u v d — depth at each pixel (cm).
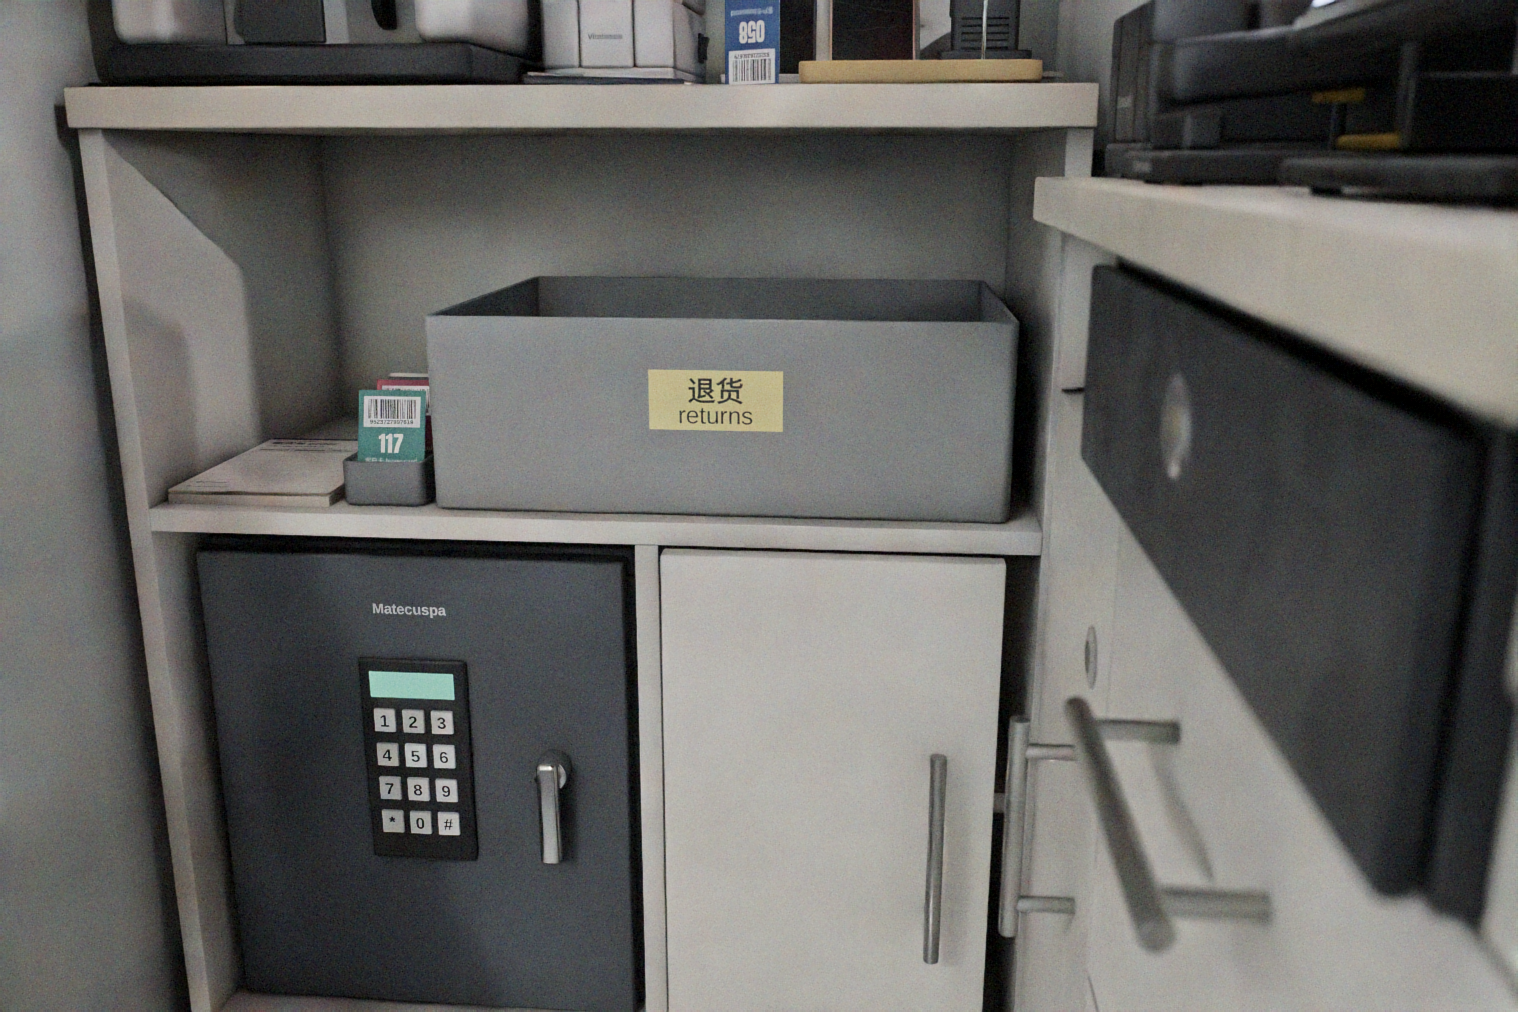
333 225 132.0
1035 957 94.3
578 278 127.4
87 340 98.5
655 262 129.9
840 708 97.5
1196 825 49.7
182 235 104.5
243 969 117.9
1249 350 36.1
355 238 132.1
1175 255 45.0
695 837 101.5
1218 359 39.4
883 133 112.7
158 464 101.8
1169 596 55.1
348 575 104.1
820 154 125.8
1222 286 38.8
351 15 99.9
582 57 103.7
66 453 96.3
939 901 96.3
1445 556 24.6
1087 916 73.1
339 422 133.0
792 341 94.4
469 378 97.3
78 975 99.3
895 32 110.9
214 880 112.2
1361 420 27.7
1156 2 69.2
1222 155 59.0
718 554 95.9
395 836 109.2
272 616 105.7
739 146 126.3
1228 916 40.4
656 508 98.6
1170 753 54.2
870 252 127.8
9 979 91.3
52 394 94.5
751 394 95.6
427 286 132.7
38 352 92.8
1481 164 33.4
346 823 110.0
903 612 95.1
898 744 97.9
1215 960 46.5
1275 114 70.0
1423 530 24.6
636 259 130.0
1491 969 26.2
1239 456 36.9
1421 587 24.8
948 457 95.5
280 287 121.9
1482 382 22.1
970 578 94.0
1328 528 29.6
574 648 103.9
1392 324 26.0
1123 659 64.6
